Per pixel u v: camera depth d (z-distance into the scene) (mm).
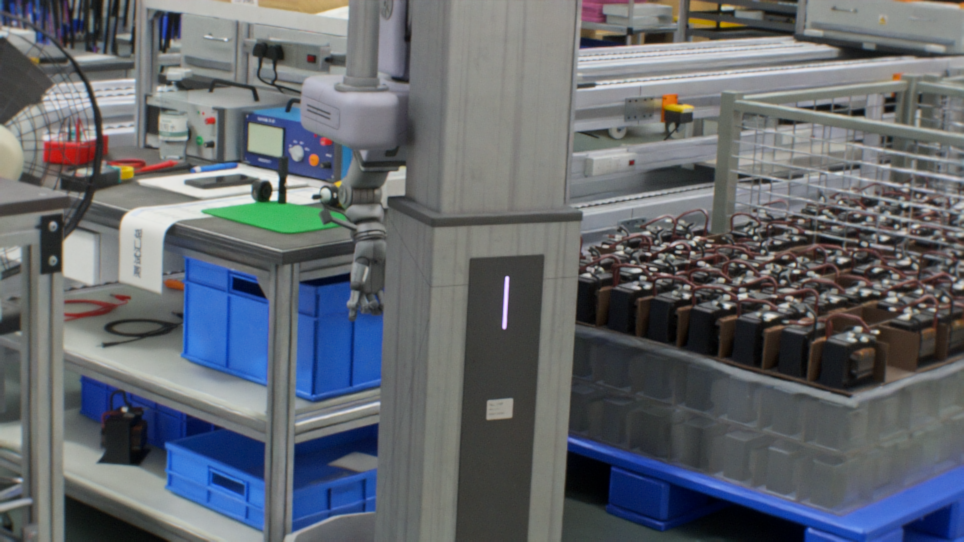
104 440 4145
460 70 2949
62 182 3938
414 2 3042
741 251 4861
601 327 4403
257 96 4449
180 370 3869
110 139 4834
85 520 4182
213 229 3629
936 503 4163
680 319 4242
